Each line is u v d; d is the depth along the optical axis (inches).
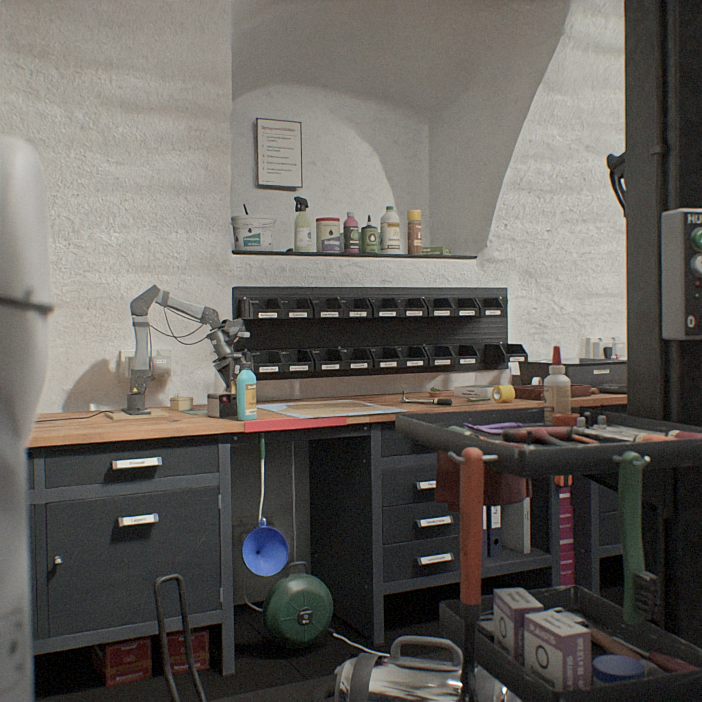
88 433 101.02
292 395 141.92
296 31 142.06
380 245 152.06
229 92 121.98
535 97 142.33
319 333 143.20
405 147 168.35
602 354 168.75
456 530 125.02
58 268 124.03
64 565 101.29
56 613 100.98
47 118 114.61
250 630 126.47
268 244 140.35
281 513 141.36
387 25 144.61
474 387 140.06
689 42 47.74
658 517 49.22
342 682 86.94
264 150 154.02
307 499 143.37
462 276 155.47
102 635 103.30
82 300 127.06
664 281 47.06
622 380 154.00
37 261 15.39
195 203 128.99
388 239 150.44
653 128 49.48
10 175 14.80
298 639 114.10
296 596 113.83
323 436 115.65
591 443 46.72
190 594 107.95
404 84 159.55
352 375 145.99
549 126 147.16
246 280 137.83
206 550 108.76
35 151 116.03
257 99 154.84
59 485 100.90
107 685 107.67
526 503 133.87
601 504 136.84
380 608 119.68
